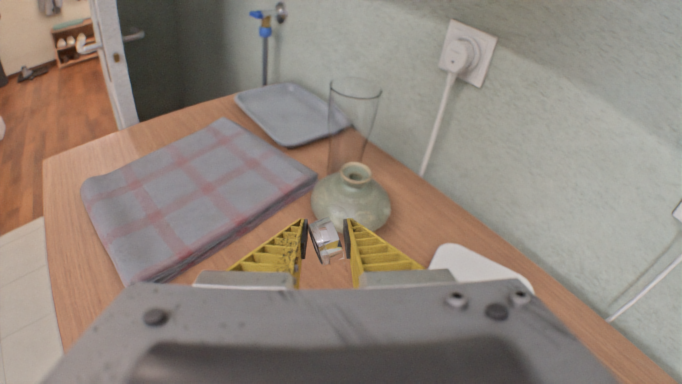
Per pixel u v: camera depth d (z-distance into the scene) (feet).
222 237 1.234
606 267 1.242
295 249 0.425
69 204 1.235
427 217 1.579
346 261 1.310
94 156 1.517
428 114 1.730
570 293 1.329
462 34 1.357
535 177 1.396
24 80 7.998
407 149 1.947
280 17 2.305
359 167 1.374
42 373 2.619
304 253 0.486
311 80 2.376
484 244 1.498
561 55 1.090
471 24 1.327
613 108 1.011
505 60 1.285
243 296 0.256
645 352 1.161
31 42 8.098
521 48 1.206
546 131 1.273
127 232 1.115
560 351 0.189
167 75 4.924
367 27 1.782
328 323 0.230
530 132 1.334
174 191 1.359
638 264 1.112
